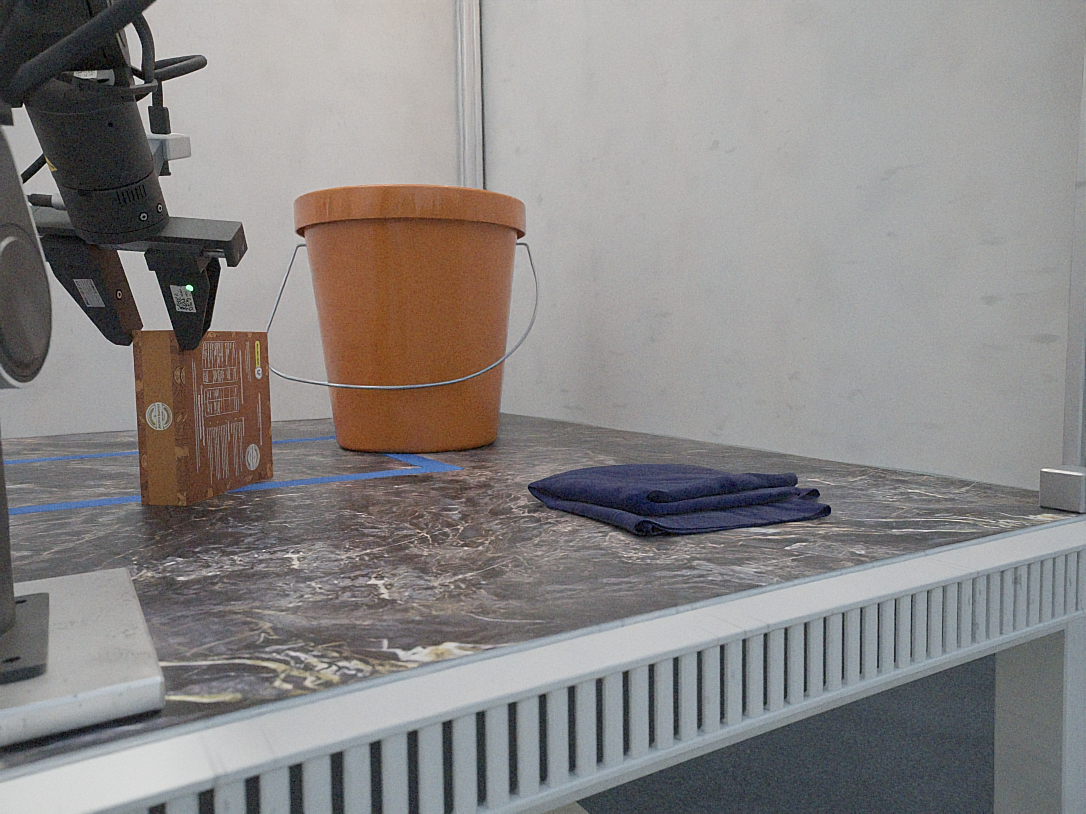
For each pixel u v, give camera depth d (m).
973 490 0.615
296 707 0.269
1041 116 0.600
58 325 1.089
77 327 1.102
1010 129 0.619
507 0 1.271
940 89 0.671
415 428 0.846
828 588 0.388
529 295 1.261
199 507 0.589
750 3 0.845
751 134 0.852
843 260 0.752
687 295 0.943
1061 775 0.556
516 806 0.282
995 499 0.581
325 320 0.866
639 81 1.000
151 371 0.591
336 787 0.252
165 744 0.247
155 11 1.127
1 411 1.058
